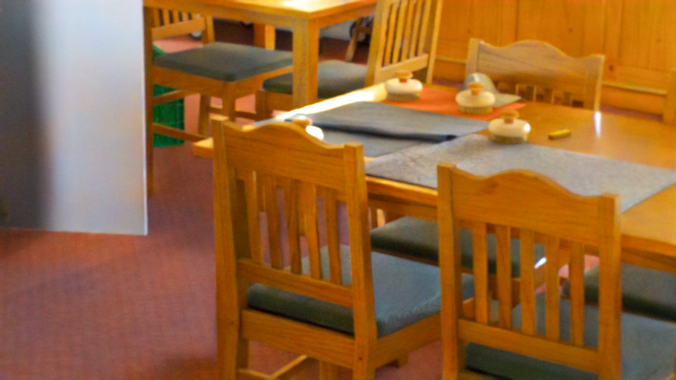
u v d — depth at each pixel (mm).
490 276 3741
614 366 2975
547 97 4056
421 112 3825
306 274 3370
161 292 4789
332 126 3657
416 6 5307
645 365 3149
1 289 4795
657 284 3556
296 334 3424
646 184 3276
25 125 4869
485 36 7301
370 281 3278
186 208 5569
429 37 5438
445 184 3041
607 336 2957
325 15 5157
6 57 4816
